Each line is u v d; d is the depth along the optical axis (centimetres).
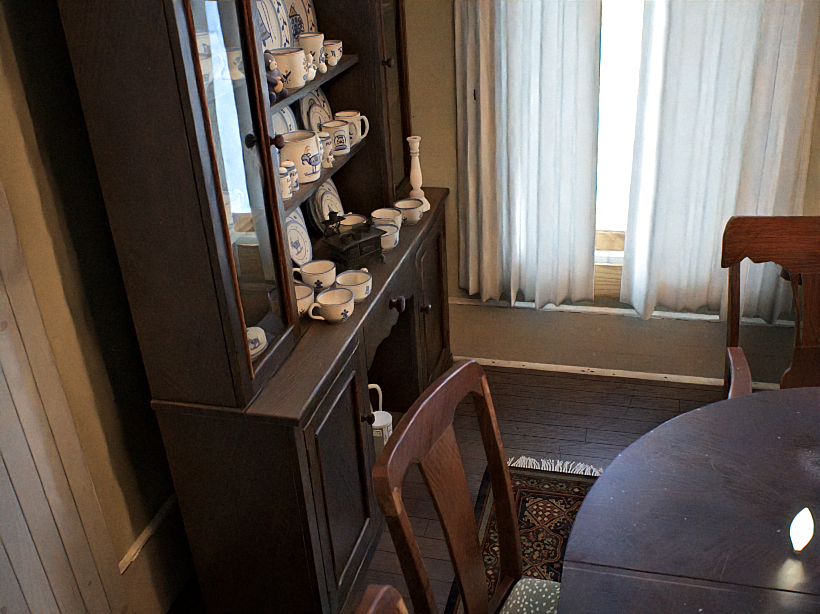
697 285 294.3
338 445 211.9
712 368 316.1
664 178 278.1
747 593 129.7
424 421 141.8
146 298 173.6
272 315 206.9
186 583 240.2
